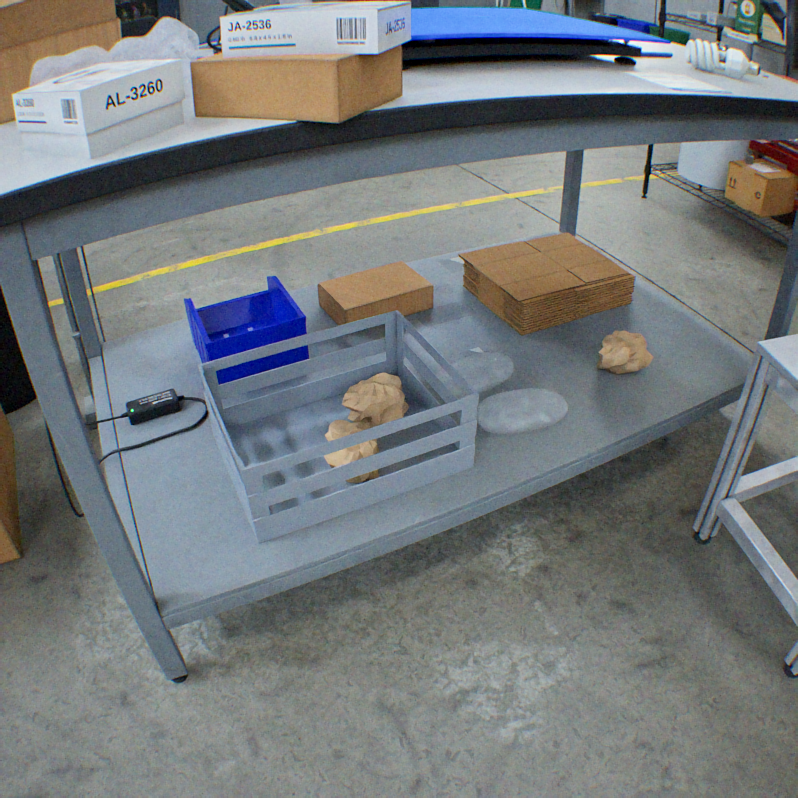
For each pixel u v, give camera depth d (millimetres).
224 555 1033
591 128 818
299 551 1043
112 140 577
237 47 615
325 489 1147
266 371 1249
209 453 1226
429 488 1155
